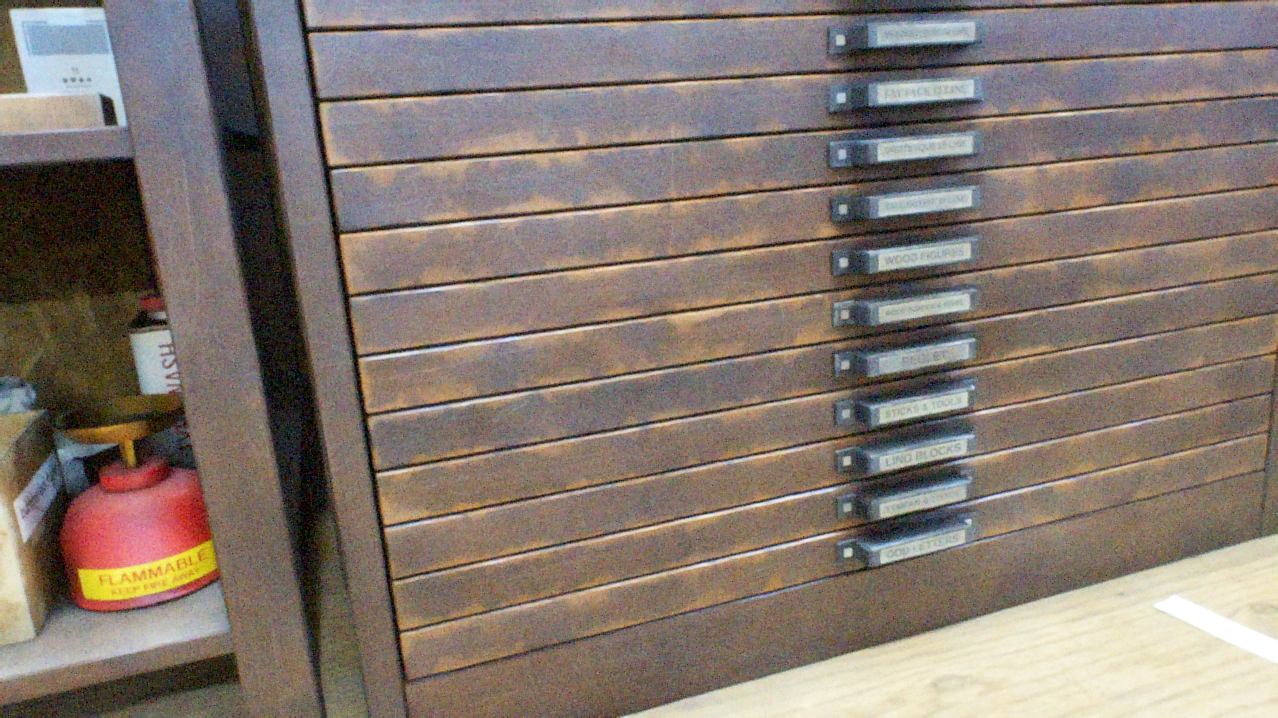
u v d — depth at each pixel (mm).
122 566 630
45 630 619
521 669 672
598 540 670
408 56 556
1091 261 767
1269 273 842
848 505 732
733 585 717
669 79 615
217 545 581
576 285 623
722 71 625
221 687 789
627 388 651
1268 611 791
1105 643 762
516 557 651
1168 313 809
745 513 707
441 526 627
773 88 640
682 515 689
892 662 756
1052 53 710
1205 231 803
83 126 545
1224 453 872
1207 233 804
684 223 639
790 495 721
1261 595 816
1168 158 771
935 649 770
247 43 1060
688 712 711
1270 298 847
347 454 595
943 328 732
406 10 550
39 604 623
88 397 1083
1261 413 877
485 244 596
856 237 689
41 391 1066
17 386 874
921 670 743
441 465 618
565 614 674
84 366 1075
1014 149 718
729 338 670
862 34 633
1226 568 866
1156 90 752
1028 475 795
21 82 996
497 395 625
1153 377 822
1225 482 882
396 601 629
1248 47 776
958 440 732
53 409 1074
